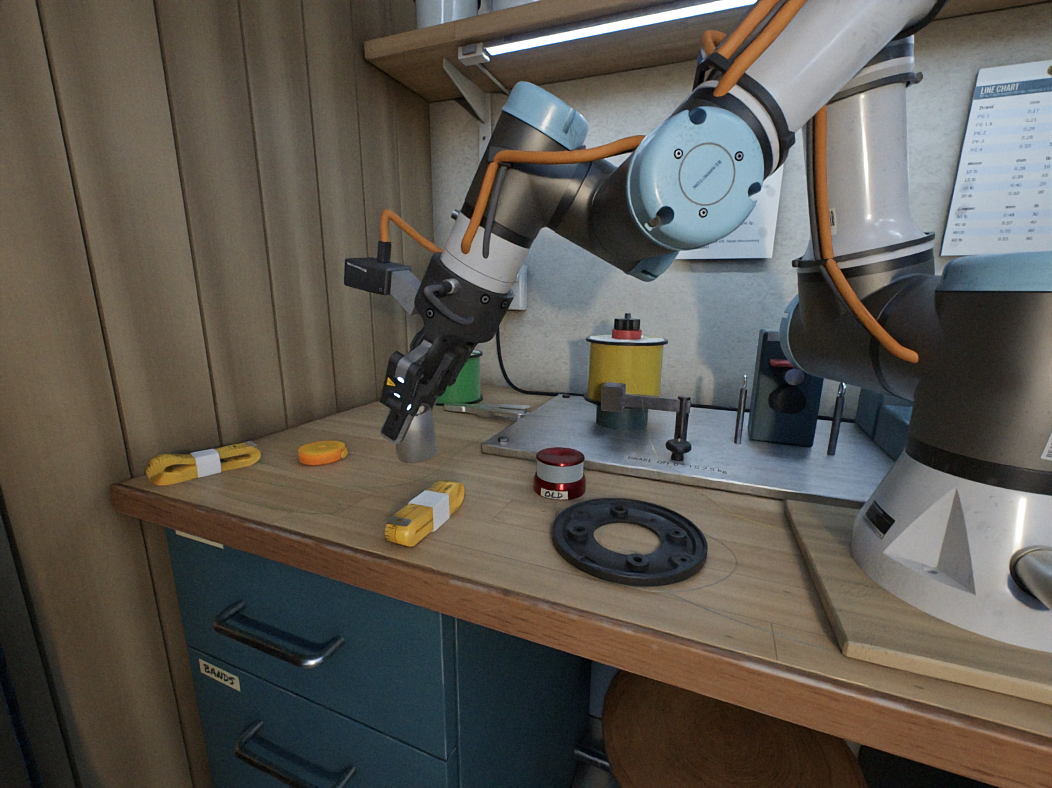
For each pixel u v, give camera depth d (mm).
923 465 282
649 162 210
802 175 683
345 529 373
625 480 477
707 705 614
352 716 430
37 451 406
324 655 392
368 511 404
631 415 605
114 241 444
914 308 294
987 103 586
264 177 581
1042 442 237
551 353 891
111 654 474
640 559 326
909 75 305
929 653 237
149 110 460
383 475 482
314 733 459
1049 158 575
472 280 351
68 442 426
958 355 260
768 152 231
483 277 351
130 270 458
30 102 382
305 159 635
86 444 438
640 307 810
